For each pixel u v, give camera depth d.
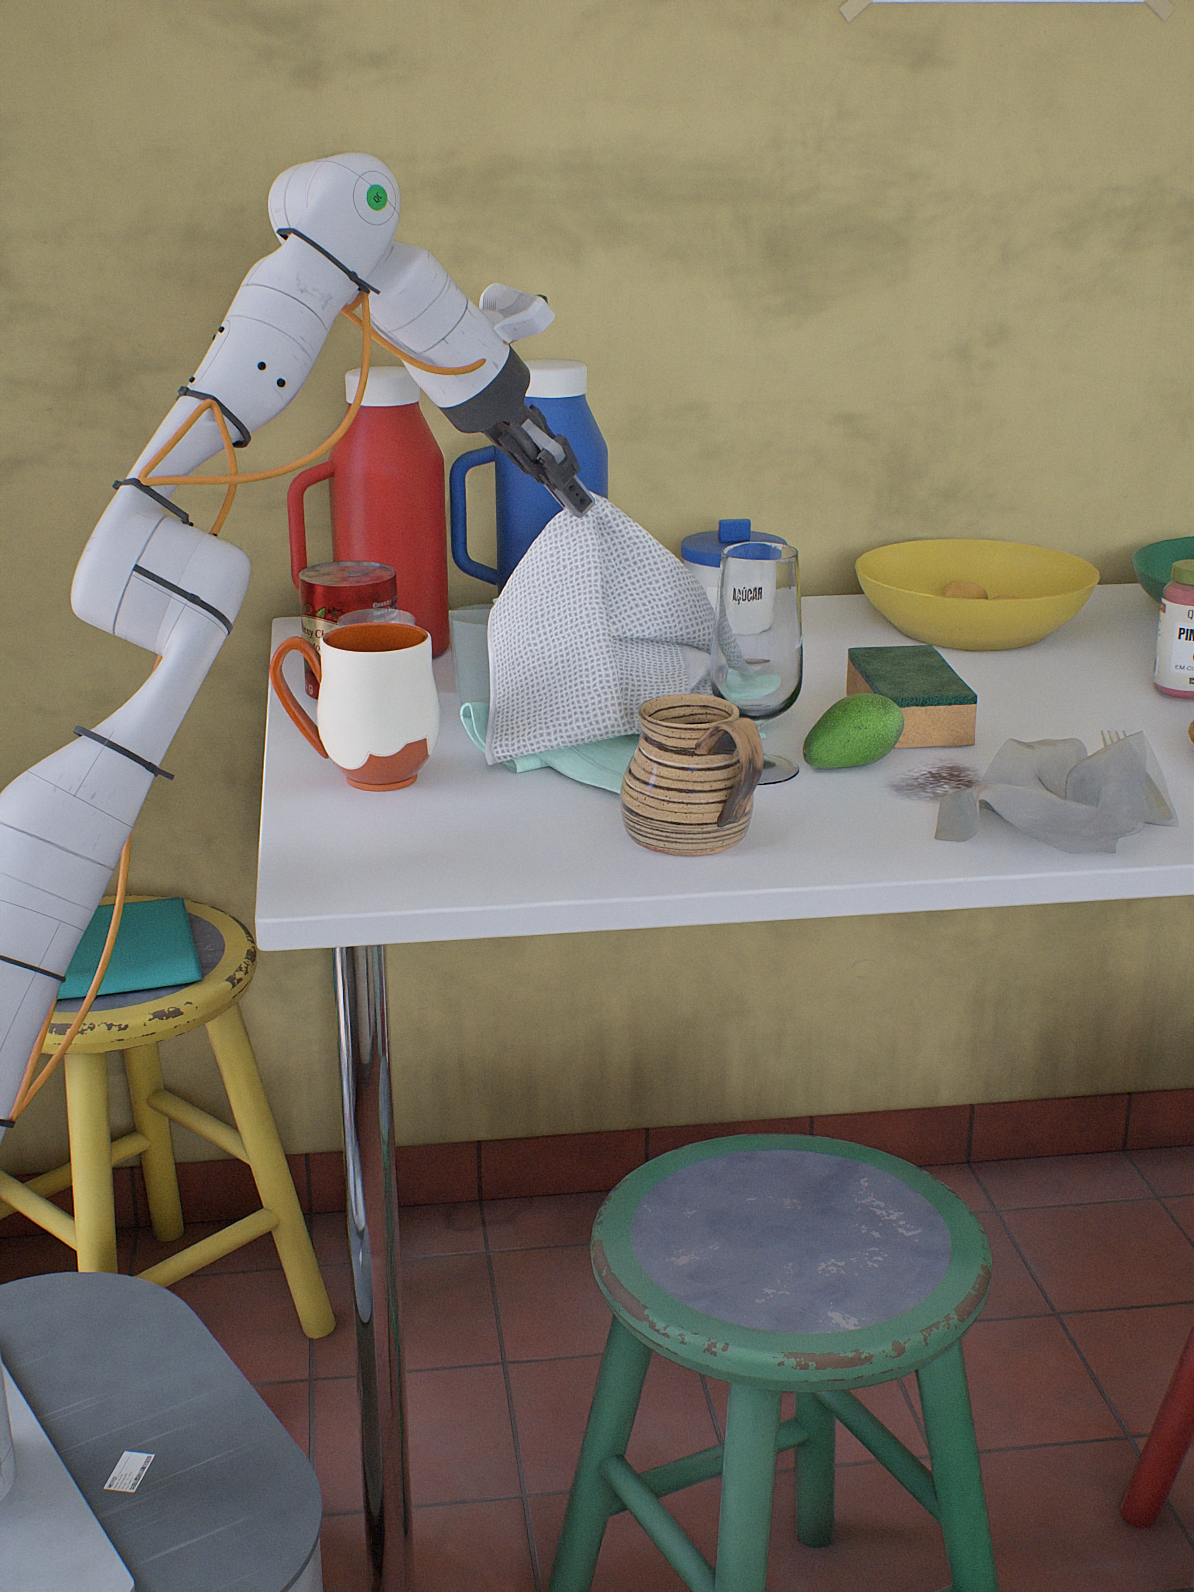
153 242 1.869
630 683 1.599
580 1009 2.234
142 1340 1.580
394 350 1.471
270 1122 1.972
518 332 1.500
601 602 1.584
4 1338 1.583
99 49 1.801
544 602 1.601
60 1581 1.320
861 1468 1.870
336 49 1.828
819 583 2.086
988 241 1.977
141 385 1.916
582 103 1.876
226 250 1.880
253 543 1.987
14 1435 1.458
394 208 1.399
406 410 1.789
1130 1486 1.795
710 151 1.908
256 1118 1.959
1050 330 2.019
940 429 2.042
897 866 1.398
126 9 1.792
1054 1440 1.907
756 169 1.920
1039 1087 2.358
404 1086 2.240
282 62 1.826
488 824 1.475
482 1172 2.288
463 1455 1.889
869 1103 2.334
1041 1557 1.760
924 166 1.941
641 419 1.995
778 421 2.015
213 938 1.938
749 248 1.947
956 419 2.040
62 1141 2.206
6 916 1.277
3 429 1.913
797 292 1.969
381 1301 1.500
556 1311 2.102
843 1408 1.622
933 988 2.287
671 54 1.870
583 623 1.579
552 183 1.899
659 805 1.399
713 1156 1.557
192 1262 1.926
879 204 1.949
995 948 2.279
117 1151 2.115
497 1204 2.296
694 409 1.999
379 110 1.853
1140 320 2.028
